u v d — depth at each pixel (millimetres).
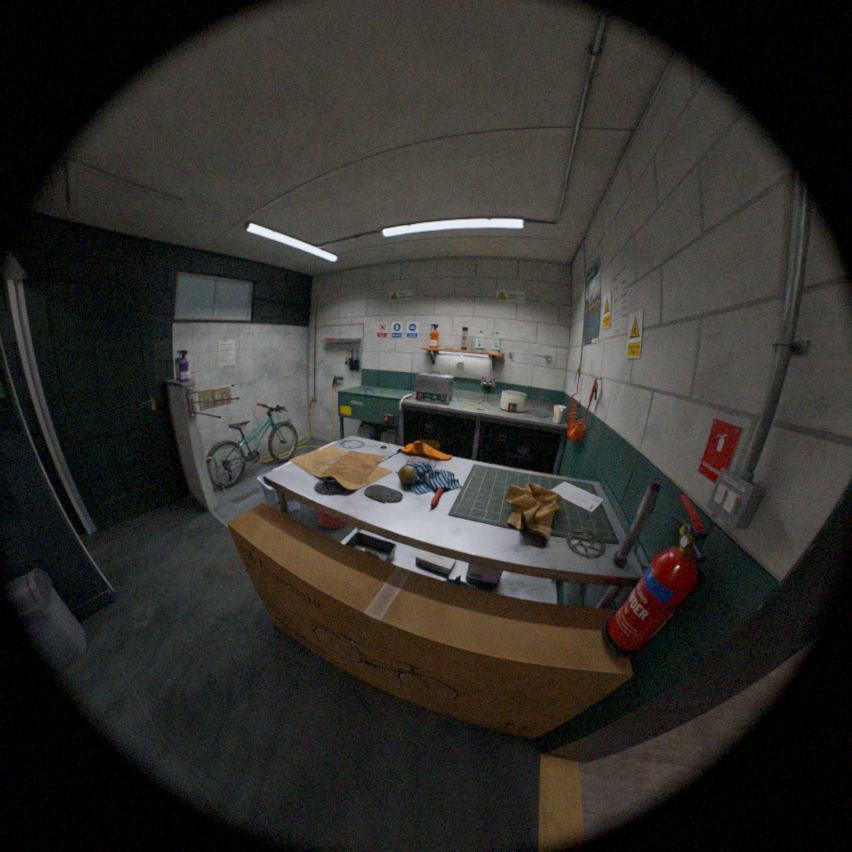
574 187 902
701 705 188
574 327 1986
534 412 2281
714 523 281
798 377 149
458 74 403
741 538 210
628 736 272
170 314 1503
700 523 283
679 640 251
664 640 286
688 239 359
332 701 626
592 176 767
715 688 175
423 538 684
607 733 294
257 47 260
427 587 630
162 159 525
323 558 696
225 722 424
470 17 234
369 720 572
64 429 786
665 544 419
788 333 151
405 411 2630
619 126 447
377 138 736
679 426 466
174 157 542
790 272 134
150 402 1400
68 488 816
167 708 383
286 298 2833
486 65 360
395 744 490
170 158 538
